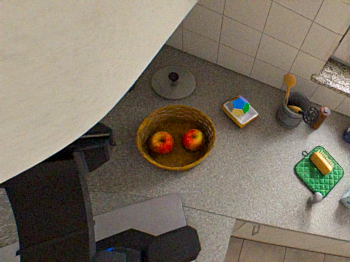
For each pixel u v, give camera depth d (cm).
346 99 122.1
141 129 78.3
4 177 30.6
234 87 110.0
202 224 81.2
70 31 27.4
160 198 77.8
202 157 82.8
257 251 163.3
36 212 49.3
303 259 174.5
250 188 93.9
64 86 29.0
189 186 84.5
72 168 48.7
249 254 160.3
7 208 69.3
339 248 144.1
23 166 31.0
